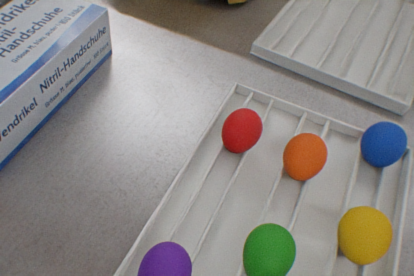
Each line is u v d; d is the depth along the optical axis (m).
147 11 0.567
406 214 0.356
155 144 0.402
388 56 0.507
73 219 0.342
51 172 0.374
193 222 0.340
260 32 0.541
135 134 0.410
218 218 0.343
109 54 0.490
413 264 0.325
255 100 0.444
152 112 0.432
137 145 0.400
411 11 0.583
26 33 0.405
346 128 0.407
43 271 0.311
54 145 0.397
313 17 0.563
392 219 0.348
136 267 0.311
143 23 0.546
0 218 0.340
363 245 0.285
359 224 0.292
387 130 0.352
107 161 0.385
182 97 0.450
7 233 0.331
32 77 0.362
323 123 0.418
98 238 0.331
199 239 0.329
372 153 0.354
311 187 0.368
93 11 0.437
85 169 0.378
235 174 0.361
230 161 0.385
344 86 0.458
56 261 0.317
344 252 0.299
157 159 0.389
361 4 0.592
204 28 0.543
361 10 0.580
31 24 0.416
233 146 0.356
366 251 0.284
